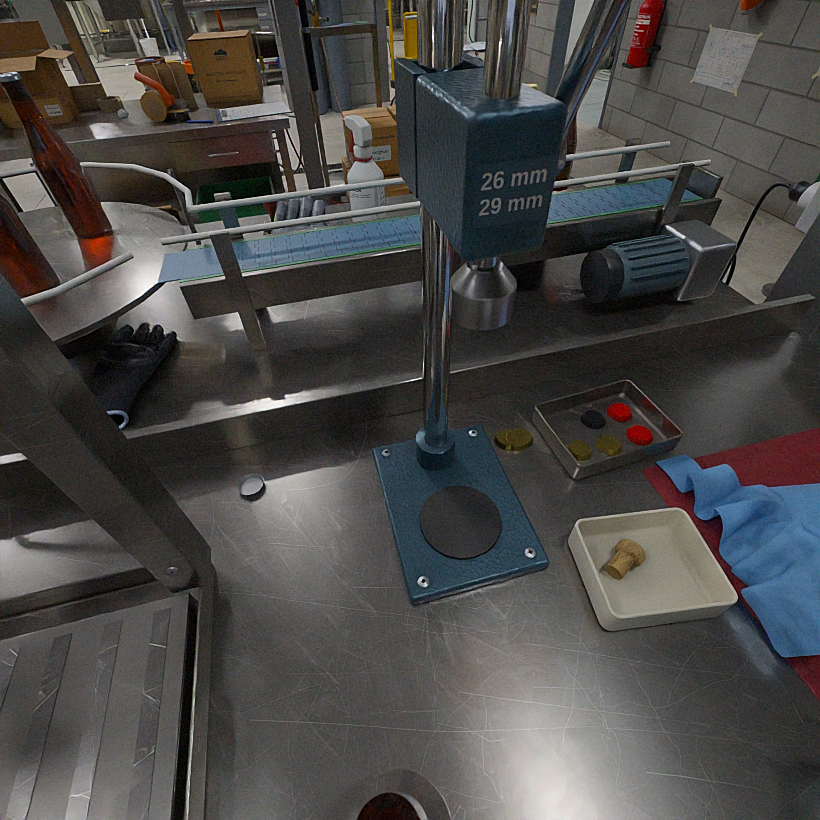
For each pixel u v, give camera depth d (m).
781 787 0.345
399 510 0.508
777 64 2.658
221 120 1.940
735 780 0.349
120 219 0.825
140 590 0.469
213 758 0.371
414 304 0.821
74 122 2.026
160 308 0.845
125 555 0.500
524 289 0.842
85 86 2.113
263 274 0.668
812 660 0.403
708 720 0.376
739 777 0.350
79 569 0.491
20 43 1.959
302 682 0.407
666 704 0.385
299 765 0.366
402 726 0.381
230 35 2.036
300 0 2.227
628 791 0.347
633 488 0.534
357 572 0.476
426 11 0.249
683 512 0.467
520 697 0.393
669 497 0.523
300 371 0.705
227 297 0.679
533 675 0.404
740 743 0.365
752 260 2.496
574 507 0.520
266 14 5.498
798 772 0.351
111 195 2.655
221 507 0.538
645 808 0.340
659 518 0.479
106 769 0.338
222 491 0.554
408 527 0.493
